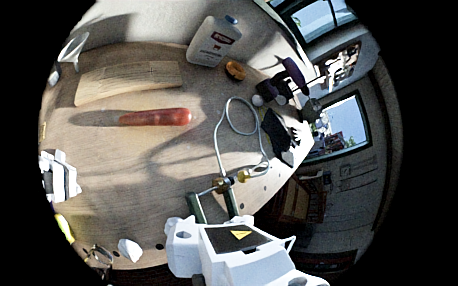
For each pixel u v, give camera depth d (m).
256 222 1.365
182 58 0.313
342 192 1.363
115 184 0.141
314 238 1.558
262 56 0.512
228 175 0.291
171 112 0.209
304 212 1.368
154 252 0.129
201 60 0.327
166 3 0.138
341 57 0.396
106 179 0.132
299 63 0.592
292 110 0.790
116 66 0.165
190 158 0.248
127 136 0.180
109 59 0.163
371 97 0.628
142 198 0.166
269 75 0.725
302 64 0.603
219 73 0.391
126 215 0.133
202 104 0.307
